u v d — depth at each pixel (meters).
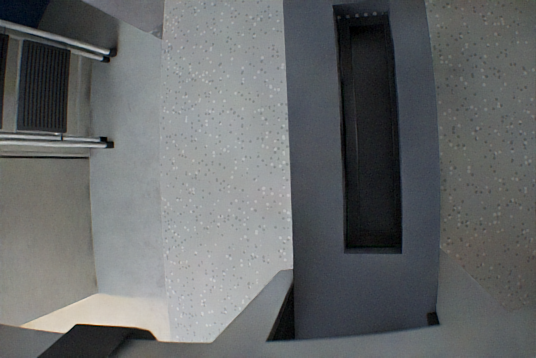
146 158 1.324
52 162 1.227
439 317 0.053
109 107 1.383
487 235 0.161
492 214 0.160
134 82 1.336
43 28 1.540
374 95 0.069
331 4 0.061
